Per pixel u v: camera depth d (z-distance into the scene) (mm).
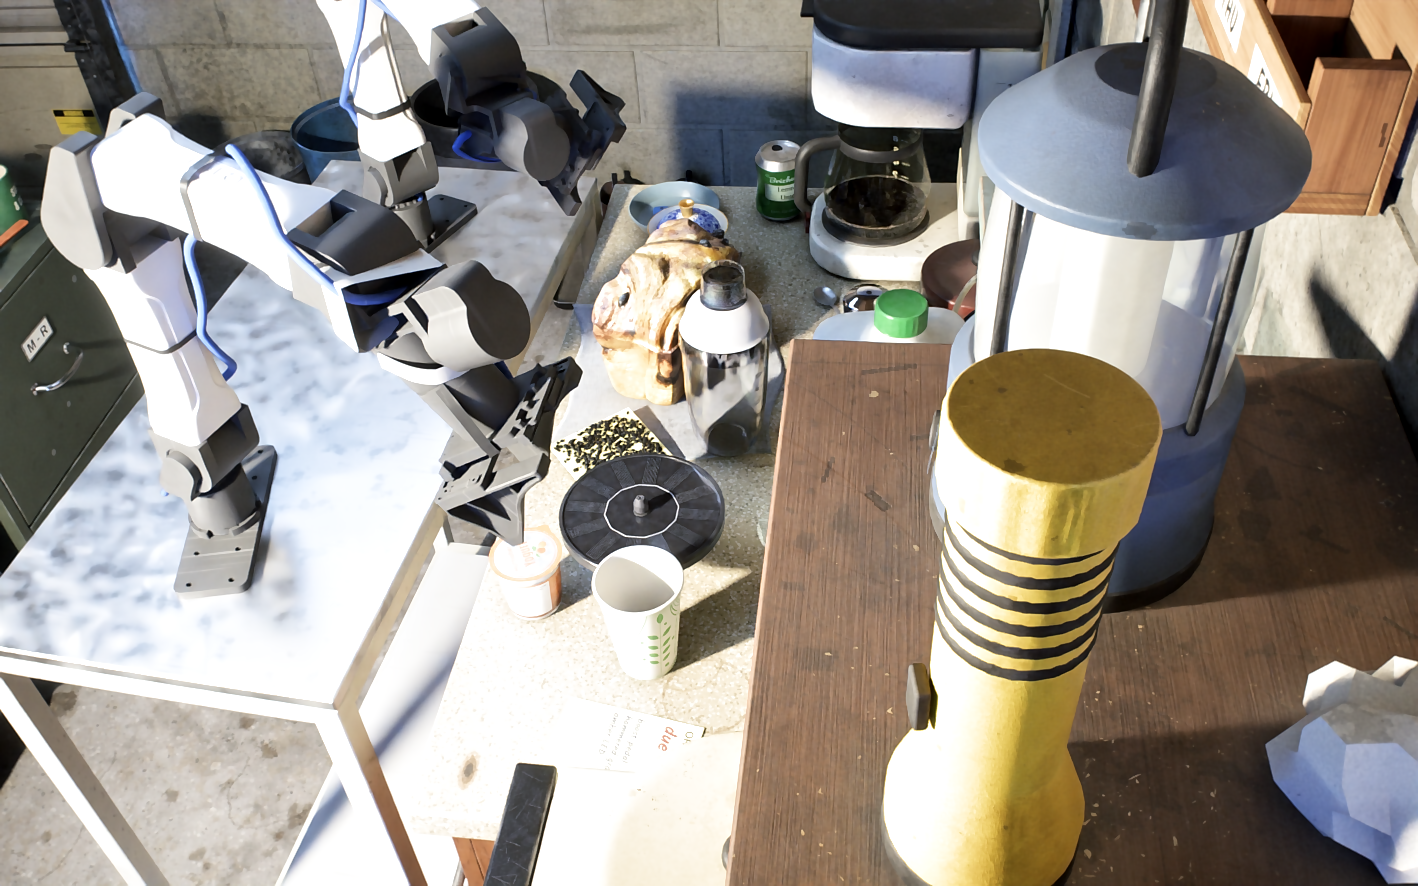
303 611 1186
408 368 914
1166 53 344
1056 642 317
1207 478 452
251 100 3235
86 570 1242
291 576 1220
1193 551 479
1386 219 588
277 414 1400
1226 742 437
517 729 1123
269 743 2202
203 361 1118
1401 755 381
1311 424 551
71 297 2209
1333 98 556
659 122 3120
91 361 2276
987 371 303
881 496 534
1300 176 379
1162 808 420
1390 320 578
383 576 1213
